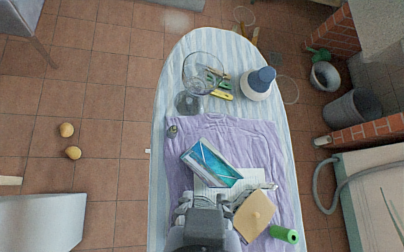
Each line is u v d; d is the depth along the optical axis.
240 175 0.320
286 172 0.506
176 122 0.466
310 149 1.628
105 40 1.428
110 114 1.297
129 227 1.151
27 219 0.550
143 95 1.390
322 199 1.530
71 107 1.247
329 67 1.836
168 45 1.551
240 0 1.891
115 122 1.292
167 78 0.492
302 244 0.465
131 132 1.301
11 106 1.162
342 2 2.117
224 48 0.563
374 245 1.290
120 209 1.164
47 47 1.309
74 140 1.200
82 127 1.232
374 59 1.301
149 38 1.525
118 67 1.398
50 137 1.171
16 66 1.228
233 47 0.572
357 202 1.408
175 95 0.485
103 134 1.253
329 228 1.478
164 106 0.471
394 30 1.148
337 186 1.598
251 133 0.509
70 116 1.231
